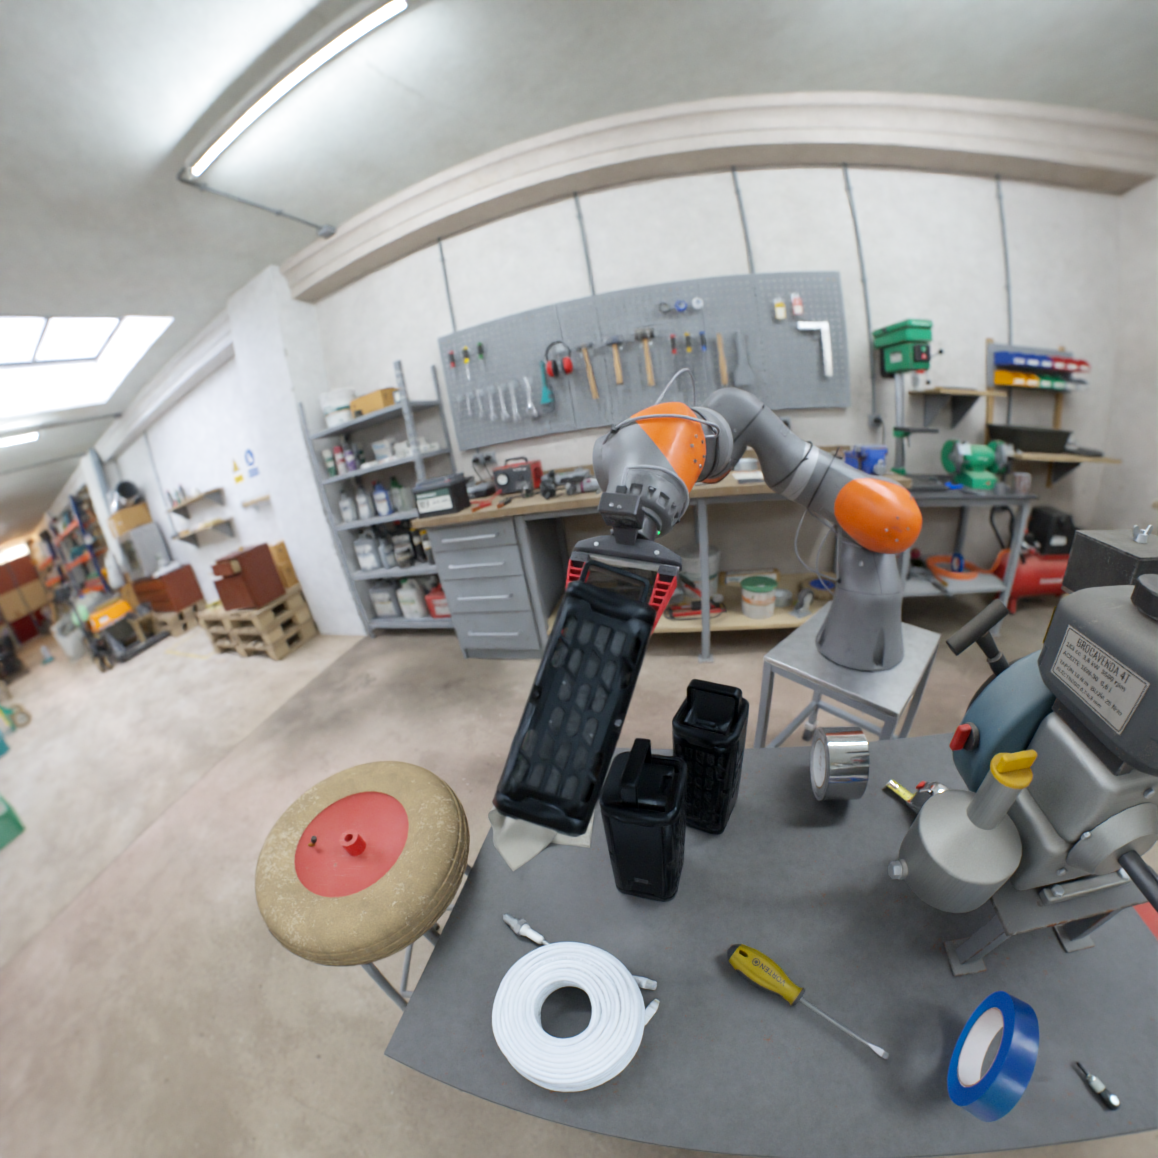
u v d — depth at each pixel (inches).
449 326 85.59
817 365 69.44
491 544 78.70
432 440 99.50
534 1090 9.73
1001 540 65.13
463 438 95.49
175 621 145.21
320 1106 16.82
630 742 61.22
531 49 31.57
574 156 55.96
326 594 113.29
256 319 79.87
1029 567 59.10
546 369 83.97
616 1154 14.65
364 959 14.20
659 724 63.85
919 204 47.90
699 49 31.91
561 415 87.80
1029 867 8.12
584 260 72.93
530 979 13.28
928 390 59.29
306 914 15.05
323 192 53.88
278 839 19.61
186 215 41.64
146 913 31.51
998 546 72.47
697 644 83.98
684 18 26.42
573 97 43.16
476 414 92.12
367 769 25.69
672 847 15.36
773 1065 9.13
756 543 90.87
